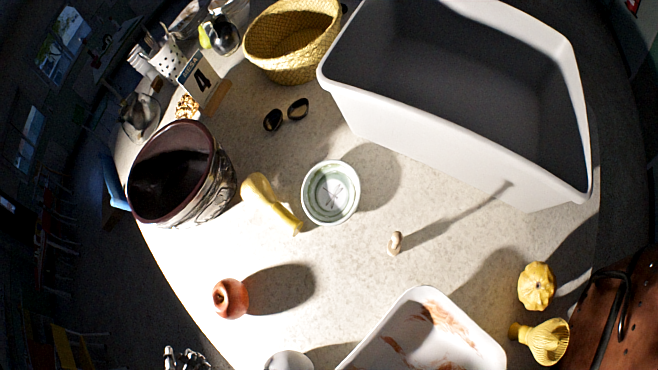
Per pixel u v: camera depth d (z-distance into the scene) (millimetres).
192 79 456
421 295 256
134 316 1067
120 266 1252
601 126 746
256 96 503
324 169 379
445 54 422
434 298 251
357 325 294
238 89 531
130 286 1162
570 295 203
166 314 1028
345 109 329
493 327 239
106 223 1340
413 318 270
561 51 240
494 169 240
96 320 1134
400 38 464
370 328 289
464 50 400
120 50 1464
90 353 1013
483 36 348
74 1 1522
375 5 361
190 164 461
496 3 281
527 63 318
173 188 452
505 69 365
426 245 312
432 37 424
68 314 1281
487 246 285
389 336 261
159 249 424
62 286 1496
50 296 1508
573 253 225
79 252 1527
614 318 80
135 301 1108
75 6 1610
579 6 1106
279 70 427
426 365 242
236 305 298
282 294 335
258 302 338
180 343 945
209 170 319
